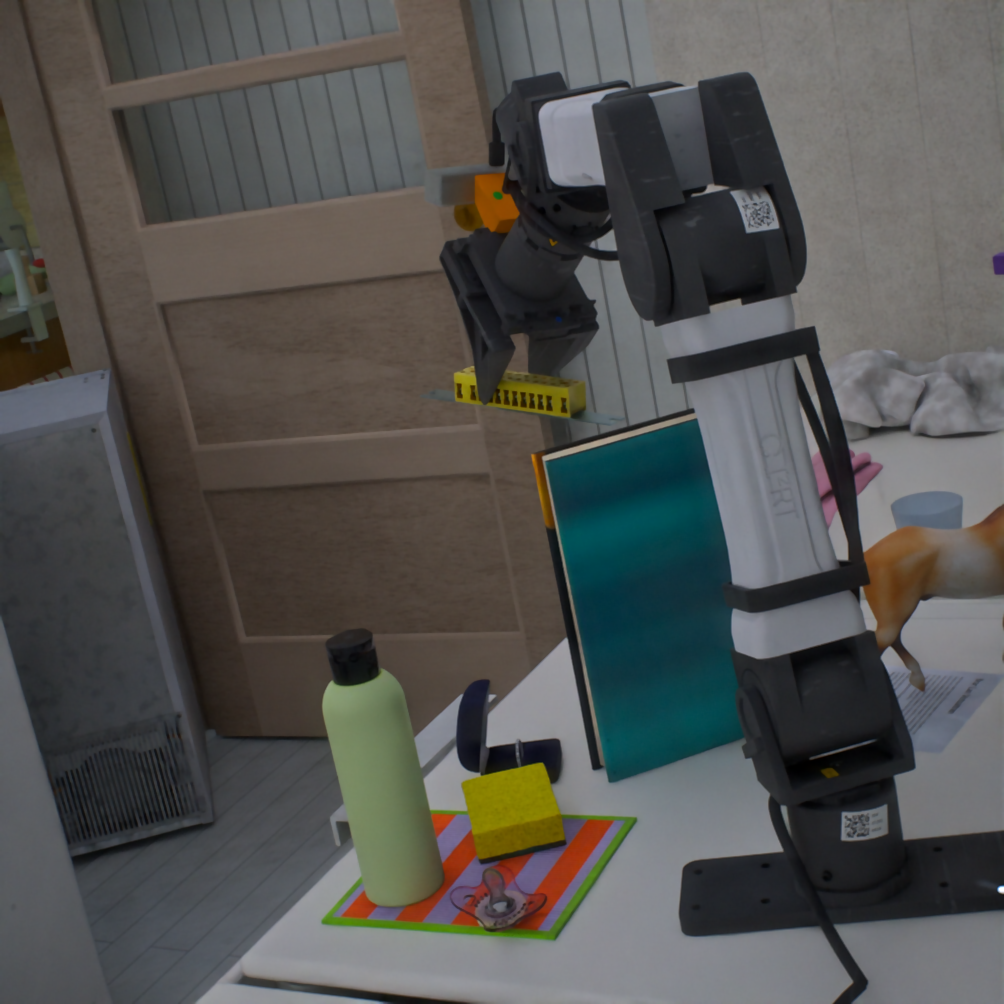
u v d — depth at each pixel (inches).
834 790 38.48
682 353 38.68
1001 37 78.60
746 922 39.17
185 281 137.15
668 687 47.50
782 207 38.04
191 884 126.74
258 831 132.99
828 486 68.70
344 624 142.66
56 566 127.59
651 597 46.69
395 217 128.12
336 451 136.88
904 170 82.47
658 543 46.41
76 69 134.63
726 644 47.84
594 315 52.91
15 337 169.84
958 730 46.70
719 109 38.42
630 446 45.66
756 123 38.43
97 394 132.19
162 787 133.12
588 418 52.95
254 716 149.03
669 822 44.85
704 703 48.01
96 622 129.15
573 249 47.94
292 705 147.01
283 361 136.57
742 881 40.60
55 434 125.31
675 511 46.40
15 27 137.65
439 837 46.19
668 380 133.05
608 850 43.81
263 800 138.13
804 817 38.69
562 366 54.29
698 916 39.51
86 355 146.24
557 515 45.44
